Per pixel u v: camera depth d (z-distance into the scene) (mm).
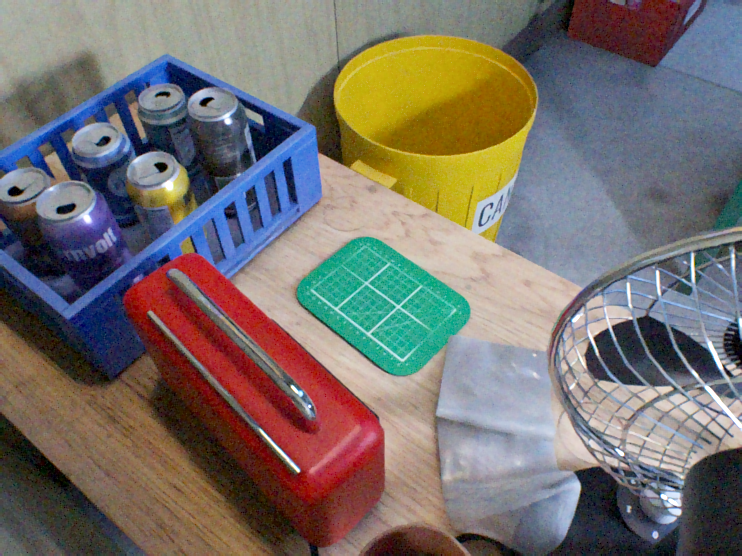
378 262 735
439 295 703
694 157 1949
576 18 2318
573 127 2051
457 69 1479
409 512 558
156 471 585
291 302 705
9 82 835
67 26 862
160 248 601
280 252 752
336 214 790
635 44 2244
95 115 757
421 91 1537
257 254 751
